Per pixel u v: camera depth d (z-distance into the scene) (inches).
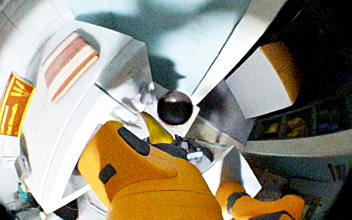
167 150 4.85
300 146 17.75
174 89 34.94
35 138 4.82
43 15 6.10
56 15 8.02
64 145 5.11
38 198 3.06
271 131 39.29
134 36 21.41
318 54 51.85
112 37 7.51
